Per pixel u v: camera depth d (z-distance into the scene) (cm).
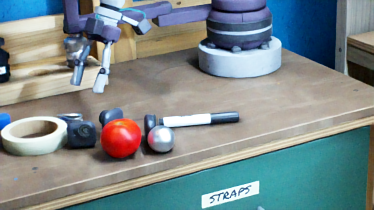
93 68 142.4
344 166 134.4
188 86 141.9
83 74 141.2
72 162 112.5
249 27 143.3
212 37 146.9
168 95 137.8
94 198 108.7
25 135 122.9
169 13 144.9
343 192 136.4
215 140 118.0
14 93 135.9
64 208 110.0
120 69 153.1
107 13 124.3
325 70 147.6
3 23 156.6
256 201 127.1
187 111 130.0
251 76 145.1
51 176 108.4
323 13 197.6
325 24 199.1
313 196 133.1
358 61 160.7
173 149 115.5
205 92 138.5
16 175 109.1
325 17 198.4
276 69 148.4
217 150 116.3
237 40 144.1
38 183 106.4
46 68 143.5
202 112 129.3
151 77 147.6
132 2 155.2
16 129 121.0
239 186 124.2
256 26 143.8
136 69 152.7
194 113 129.0
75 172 109.3
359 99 132.2
